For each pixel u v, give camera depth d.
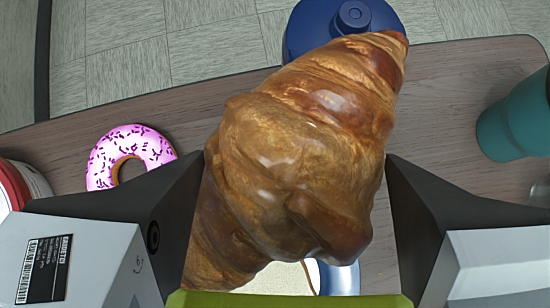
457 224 0.081
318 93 0.129
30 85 1.111
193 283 0.148
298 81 0.132
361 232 0.128
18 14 1.048
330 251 0.125
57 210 0.088
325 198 0.125
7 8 0.981
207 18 1.235
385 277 0.386
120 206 0.090
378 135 0.138
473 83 0.411
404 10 1.208
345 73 0.132
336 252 0.124
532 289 0.070
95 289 0.065
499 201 0.090
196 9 1.242
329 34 0.198
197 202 0.143
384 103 0.137
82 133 0.425
